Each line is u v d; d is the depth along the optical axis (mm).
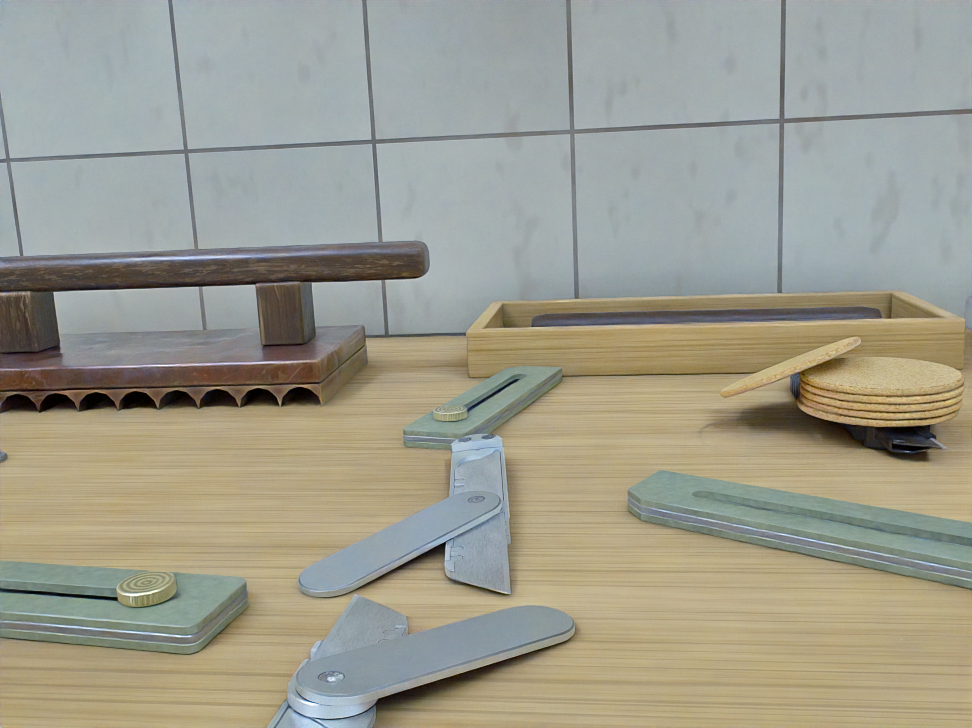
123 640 271
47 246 784
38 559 340
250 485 411
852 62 679
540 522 353
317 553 334
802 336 566
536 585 300
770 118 693
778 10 678
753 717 225
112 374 551
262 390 587
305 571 311
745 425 466
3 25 751
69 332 797
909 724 219
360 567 309
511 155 722
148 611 275
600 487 387
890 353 562
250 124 742
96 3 738
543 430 474
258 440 480
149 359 563
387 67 720
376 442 467
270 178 749
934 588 286
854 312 639
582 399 532
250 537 351
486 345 591
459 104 719
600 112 707
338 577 305
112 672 259
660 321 656
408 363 653
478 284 745
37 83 757
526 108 713
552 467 416
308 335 593
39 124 764
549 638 259
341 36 720
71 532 365
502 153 722
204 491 406
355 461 438
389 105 726
